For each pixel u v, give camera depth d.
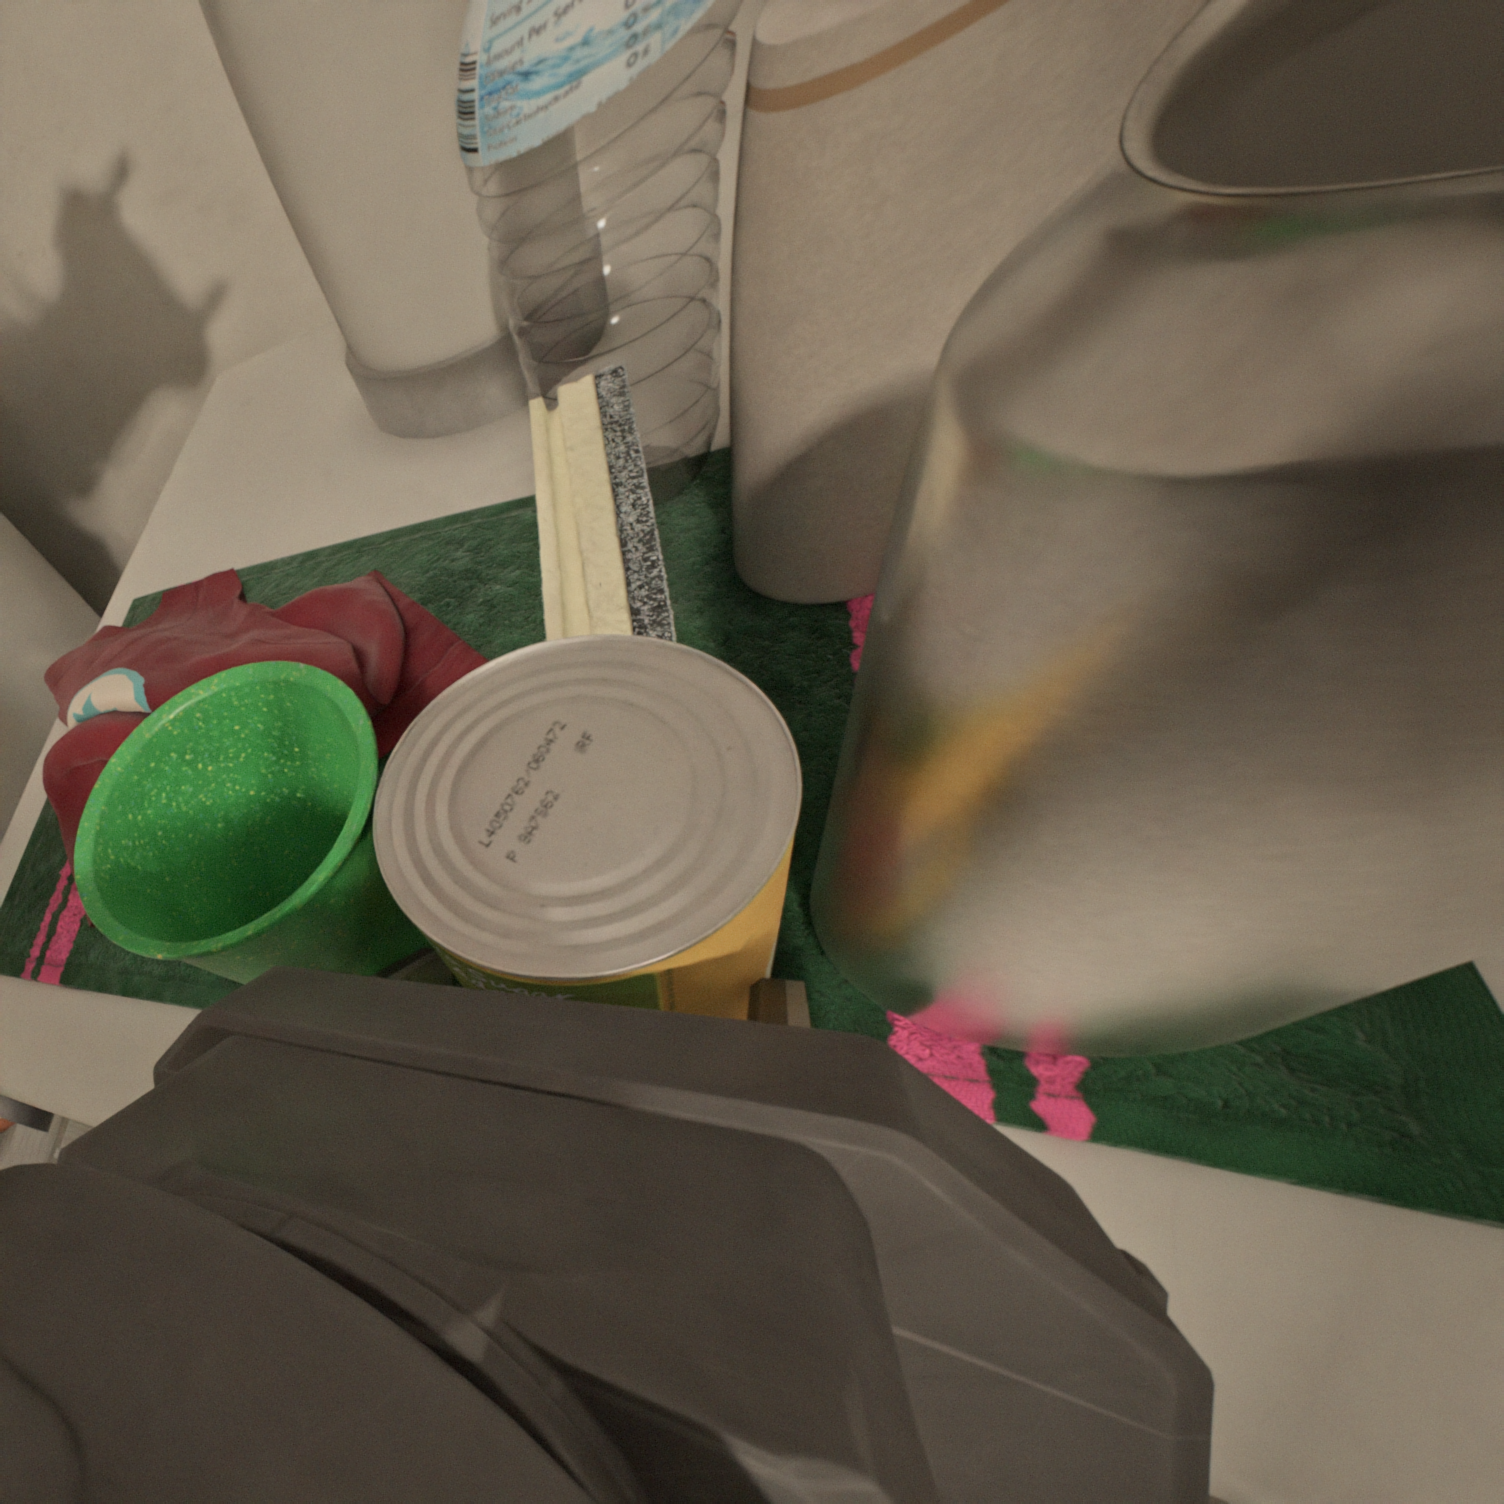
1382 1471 0.113
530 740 0.140
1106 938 0.100
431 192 0.279
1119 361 0.060
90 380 0.656
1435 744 0.065
